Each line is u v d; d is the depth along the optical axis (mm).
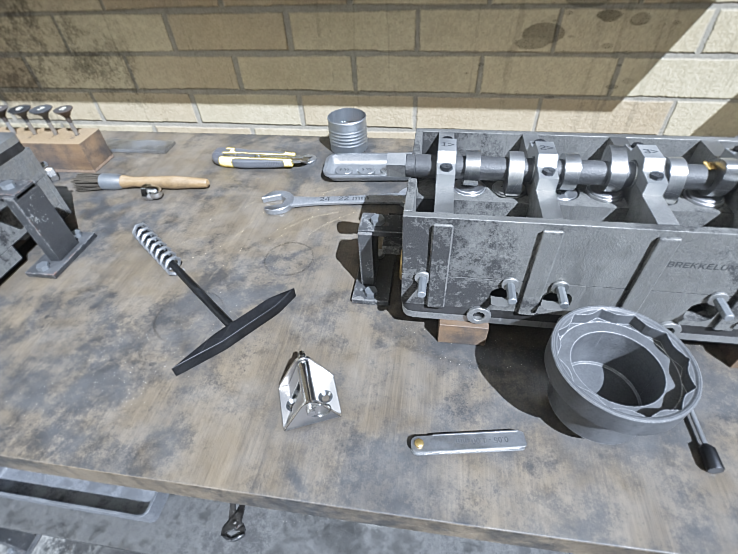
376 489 344
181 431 387
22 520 906
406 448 368
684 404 293
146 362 444
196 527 885
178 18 716
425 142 464
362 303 490
